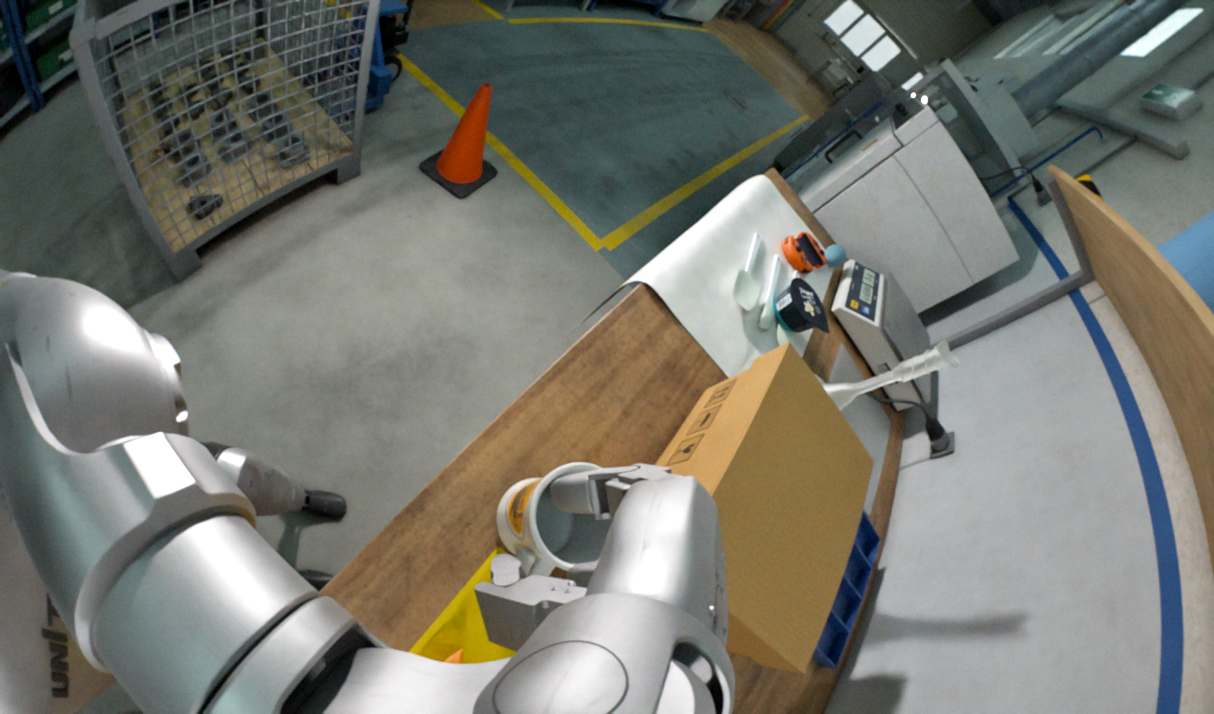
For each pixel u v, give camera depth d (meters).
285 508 0.543
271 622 0.052
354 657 0.071
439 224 1.473
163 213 0.808
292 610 0.060
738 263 0.741
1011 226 0.836
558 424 0.460
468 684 0.071
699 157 2.590
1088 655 0.174
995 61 2.384
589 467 0.327
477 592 0.145
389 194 1.410
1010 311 0.745
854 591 0.564
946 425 0.774
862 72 6.995
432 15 1.955
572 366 0.495
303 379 1.064
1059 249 0.677
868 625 0.572
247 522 0.073
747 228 0.806
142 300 0.811
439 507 0.369
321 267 1.196
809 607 0.335
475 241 1.523
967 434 0.694
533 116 1.957
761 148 3.264
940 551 0.560
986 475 0.577
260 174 0.936
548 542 0.399
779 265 0.806
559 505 0.231
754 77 4.386
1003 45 2.489
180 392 0.087
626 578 0.110
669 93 2.832
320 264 1.197
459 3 2.139
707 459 0.386
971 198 0.782
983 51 3.218
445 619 0.330
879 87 2.153
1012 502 0.480
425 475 1.158
